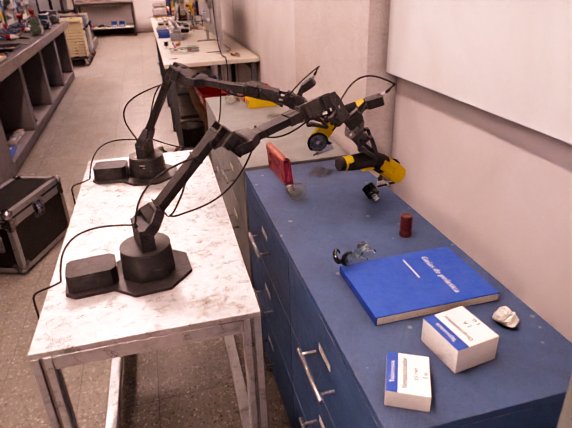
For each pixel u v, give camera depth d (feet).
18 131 15.534
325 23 6.707
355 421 3.124
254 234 6.060
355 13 5.713
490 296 3.563
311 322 3.872
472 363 3.005
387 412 2.738
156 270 3.907
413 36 5.014
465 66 4.257
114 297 3.810
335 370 3.402
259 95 5.538
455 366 2.953
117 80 24.892
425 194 5.523
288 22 9.821
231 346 6.393
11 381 6.606
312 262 4.145
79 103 20.689
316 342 3.808
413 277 3.774
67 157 14.612
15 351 7.127
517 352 3.125
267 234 5.192
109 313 3.633
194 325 3.504
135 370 6.694
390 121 5.998
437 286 3.660
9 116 15.765
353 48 5.909
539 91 3.487
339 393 3.388
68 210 11.318
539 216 3.865
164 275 3.971
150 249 3.887
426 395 2.691
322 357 3.696
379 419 2.700
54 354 3.319
